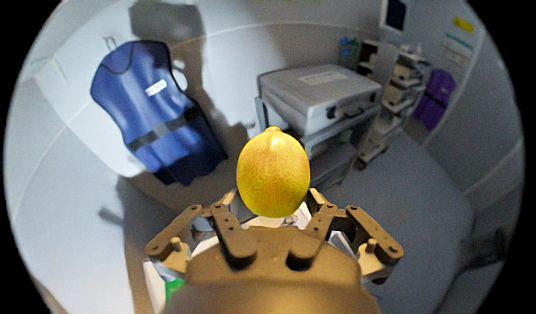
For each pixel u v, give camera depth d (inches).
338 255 2.13
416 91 31.93
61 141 9.06
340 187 49.46
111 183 20.58
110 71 10.10
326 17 20.15
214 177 42.02
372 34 26.18
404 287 22.24
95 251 10.18
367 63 30.93
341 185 49.87
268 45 21.92
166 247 2.28
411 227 33.81
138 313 9.75
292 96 18.52
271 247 2.55
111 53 8.89
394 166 50.55
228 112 29.33
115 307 7.08
